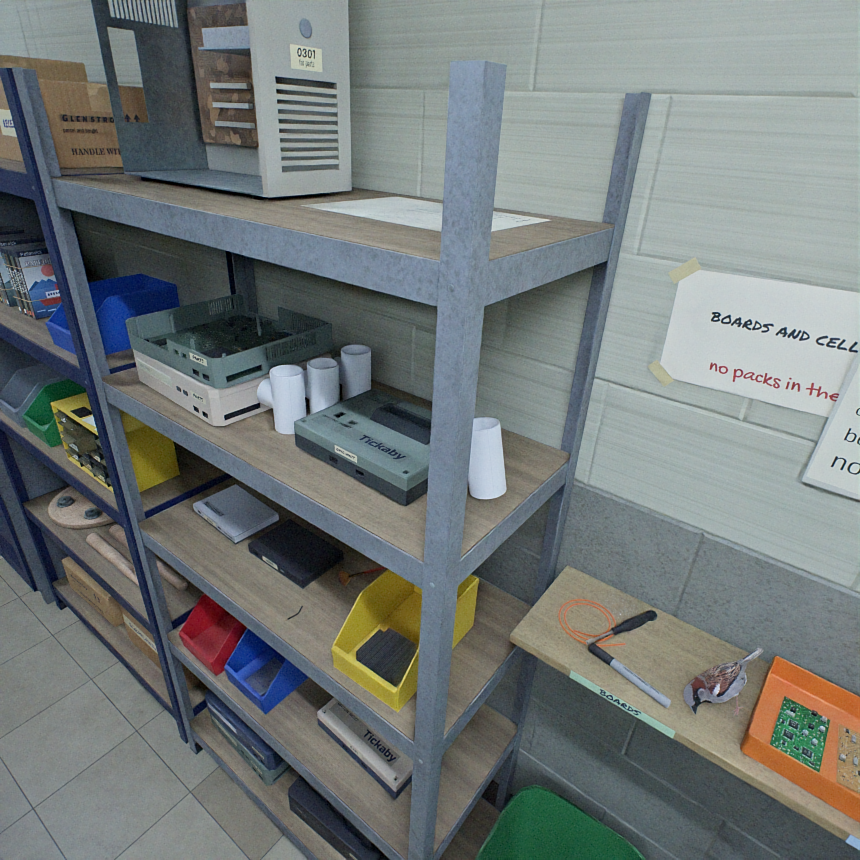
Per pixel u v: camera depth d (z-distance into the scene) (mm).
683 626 966
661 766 1140
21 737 1777
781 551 840
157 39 980
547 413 1003
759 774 748
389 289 591
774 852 1048
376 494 851
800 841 1003
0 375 1849
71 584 2152
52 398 1728
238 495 1428
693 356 815
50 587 2197
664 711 822
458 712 959
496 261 560
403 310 1122
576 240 694
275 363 1040
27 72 920
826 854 980
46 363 1315
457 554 709
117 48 1377
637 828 1249
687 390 839
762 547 855
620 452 943
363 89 996
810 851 998
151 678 1846
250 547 1271
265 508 1387
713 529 892
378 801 1187
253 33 726
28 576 2142
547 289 918
